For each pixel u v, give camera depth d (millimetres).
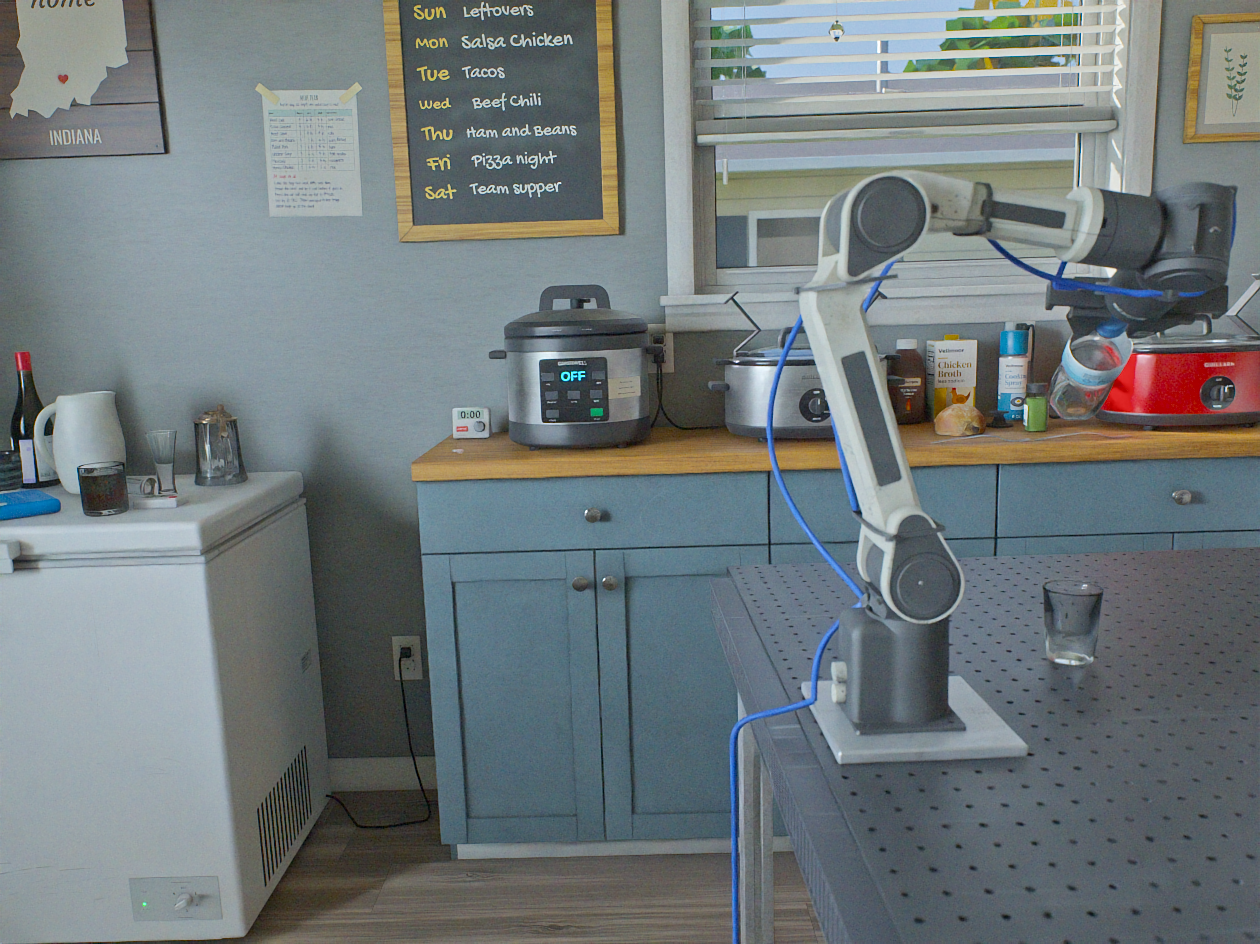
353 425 2387
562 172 2269
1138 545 1967
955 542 1970
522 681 2037
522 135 2256
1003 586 1228
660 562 1983
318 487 2414
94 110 2253
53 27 2223
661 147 2270
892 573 775
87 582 1775
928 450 1916
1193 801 699
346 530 2432
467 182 2275
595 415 1960
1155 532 1976
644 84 2246
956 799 713
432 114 2250
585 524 1972
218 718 1819
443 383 2368
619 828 2083
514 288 2328
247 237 2314
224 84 2256
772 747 836
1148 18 2195
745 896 1395
